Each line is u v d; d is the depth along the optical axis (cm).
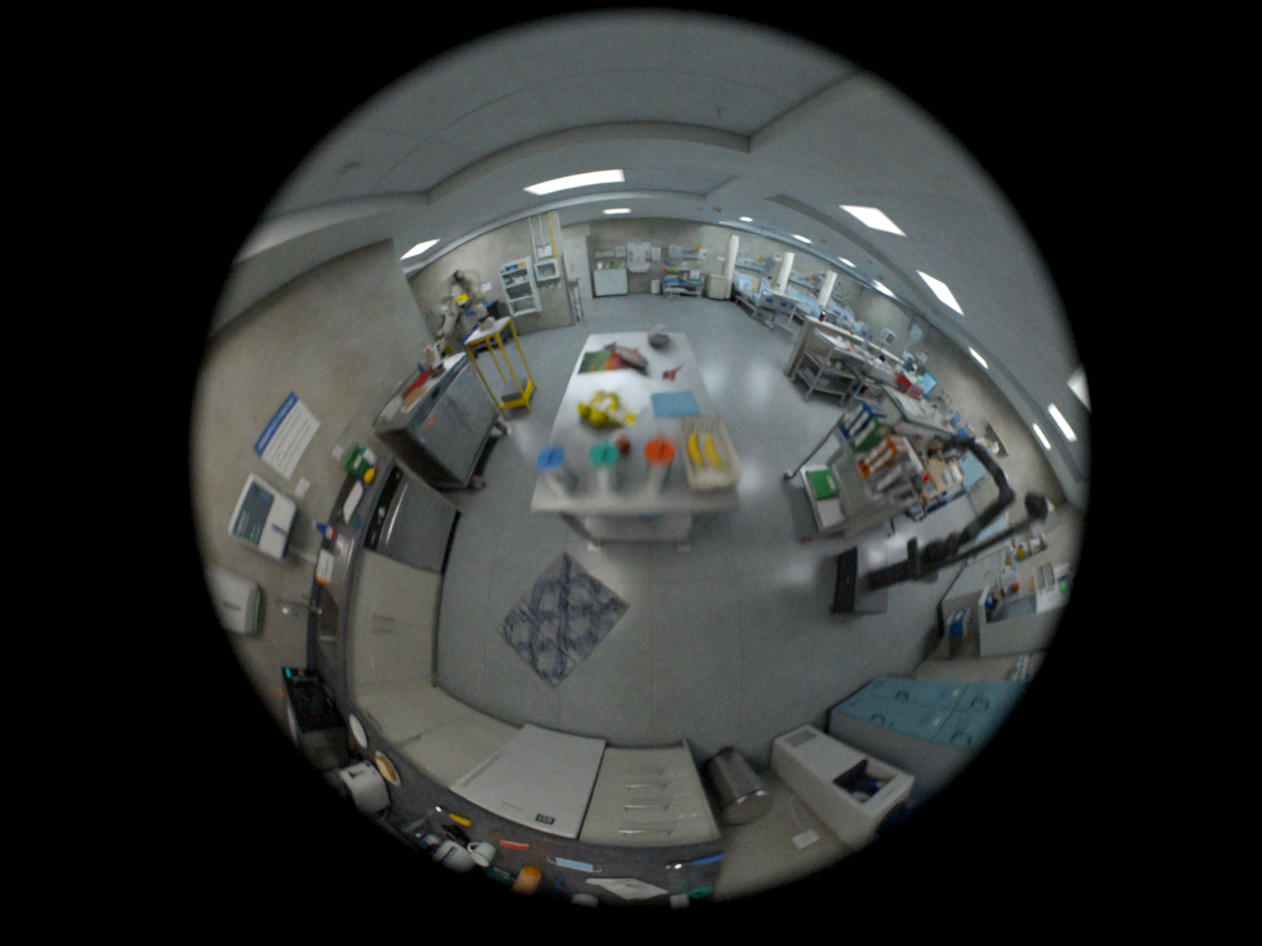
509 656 90.2
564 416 95.4
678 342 138.2
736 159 43.2
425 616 80.2
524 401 211.7
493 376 280.4
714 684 82.7
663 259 449.0
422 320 116.9
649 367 117.7
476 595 113.2
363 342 59.9
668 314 402.2
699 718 67.5
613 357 125.1
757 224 275.8
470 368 144.0
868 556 92.5
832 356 223.2
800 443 192.9
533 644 98.1
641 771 29.9
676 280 477.3
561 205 170.3
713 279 454.8
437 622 92.2
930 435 80.7
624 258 447.1
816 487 136.5
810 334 204.7
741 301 505.9
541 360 294.1
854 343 194.2
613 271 449.3
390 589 59.9
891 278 121.8
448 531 129.0
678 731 62.1
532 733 48.7
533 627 105.5
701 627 107.9
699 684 83.9
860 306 400.0
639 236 391.1
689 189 146.0
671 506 69.9
